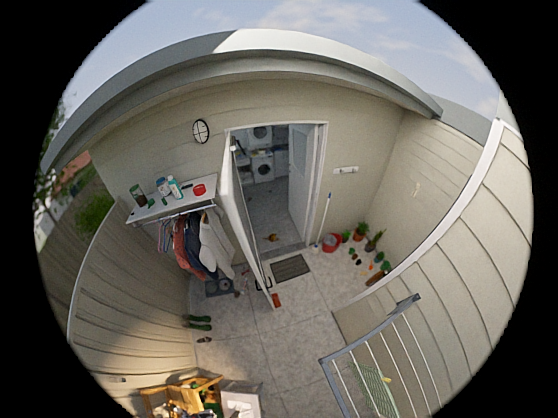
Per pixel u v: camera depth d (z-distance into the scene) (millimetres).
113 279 584
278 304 1800
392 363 539
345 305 1300
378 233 2092
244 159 3431
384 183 1947
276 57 416
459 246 279
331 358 385
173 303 1343
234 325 1595
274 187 3950
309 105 991
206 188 992
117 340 318
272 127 3428
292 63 452
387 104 1085
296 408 694
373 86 588
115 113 273
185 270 1973
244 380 1006
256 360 1243
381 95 842
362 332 1008
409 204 1551
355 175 1723
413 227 1537
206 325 1505
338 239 2478
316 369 1129
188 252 912
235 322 1629
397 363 493
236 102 832
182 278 1817
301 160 1912
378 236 2099
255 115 950
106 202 1717
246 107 880
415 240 1518
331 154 1413
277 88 841
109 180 711
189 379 713
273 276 2182
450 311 261
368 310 930
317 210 1961
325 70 500
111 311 420
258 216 3157
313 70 494
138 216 788
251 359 1249
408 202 1563
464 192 241
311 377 1047
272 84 804
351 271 2170
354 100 1024
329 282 2068
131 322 570
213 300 1842
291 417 578
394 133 1406
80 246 1535
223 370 1077
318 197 1796
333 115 1104
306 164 1739
